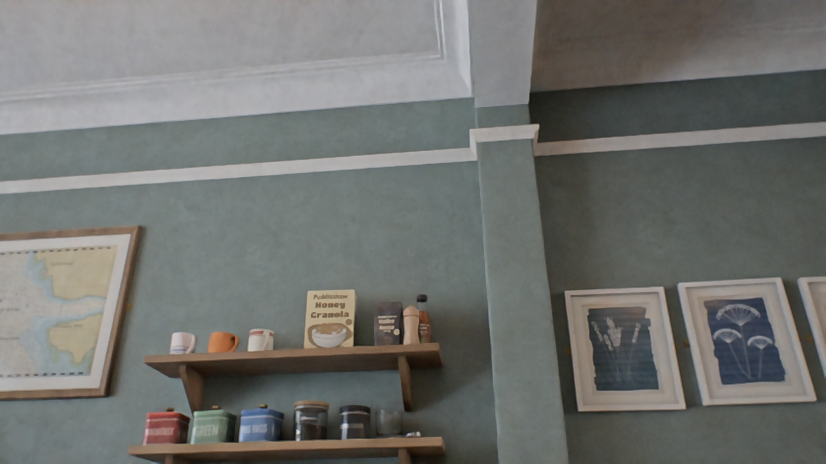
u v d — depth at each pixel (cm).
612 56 257.7
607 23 247.4
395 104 267.9
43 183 268.9
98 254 251.3
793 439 194.8
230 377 224.0
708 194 233.5
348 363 210.9
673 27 249.6
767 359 204.9
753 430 197.2
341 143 262.4
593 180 241.5
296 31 249.9
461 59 255.3
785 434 195.6
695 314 213.7
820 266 217.1
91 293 244.0
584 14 243.3
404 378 204.7
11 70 268.4
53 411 226.0
